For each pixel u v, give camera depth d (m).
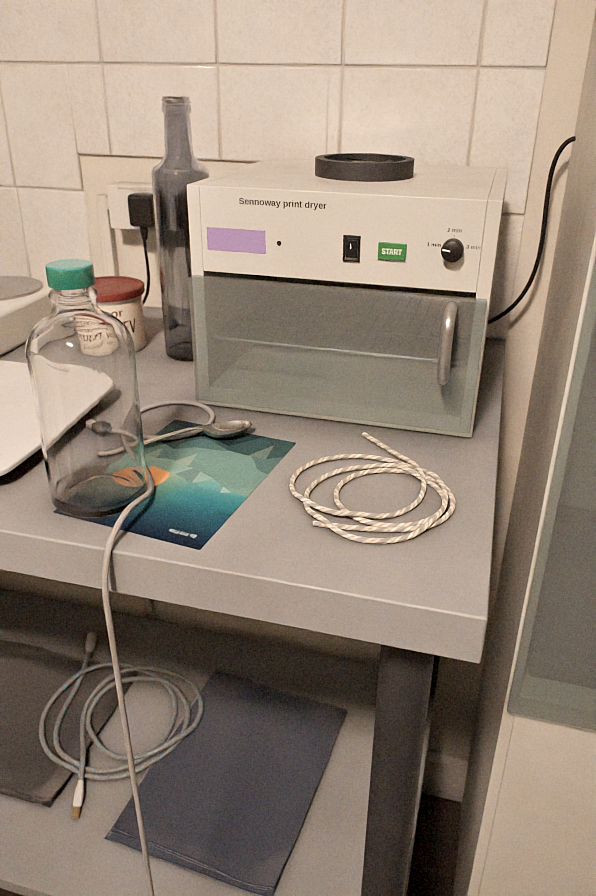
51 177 0.975
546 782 0.738
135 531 0.520
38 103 0.935
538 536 0.616
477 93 0.798
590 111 0.646
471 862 0.856
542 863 0.793
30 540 0.517
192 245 0.651
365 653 1.209
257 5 0.817
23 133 0.958
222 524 0.530
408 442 0.653
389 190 0.610
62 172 0.968
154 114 0.902
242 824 0.913
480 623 0.444
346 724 1.063
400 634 0.464
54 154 0.960
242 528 0.526
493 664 0.937
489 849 0.805
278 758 1.001
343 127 0.850
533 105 0.788
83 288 0.477
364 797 0.956
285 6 0.810
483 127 0.810
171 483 0.582
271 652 1.194
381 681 0.539
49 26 0.888
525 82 0.780
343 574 0.479
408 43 0.794
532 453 0.773
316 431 0.670
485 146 0.818
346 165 0.655
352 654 1.218
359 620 0.468
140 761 0.997
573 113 0.786
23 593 1.321
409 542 0.513
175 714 1.068
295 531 0.523
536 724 0.708
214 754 1.006
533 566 0.630
